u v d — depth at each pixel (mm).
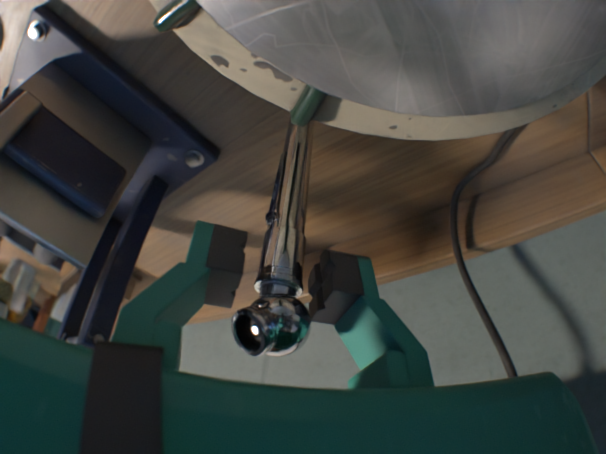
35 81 162
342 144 254
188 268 70
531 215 227
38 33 149
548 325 201
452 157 248
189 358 498
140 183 294
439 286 298
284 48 65
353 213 325
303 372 345
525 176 248
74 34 166
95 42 180
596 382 147
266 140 258
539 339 201
